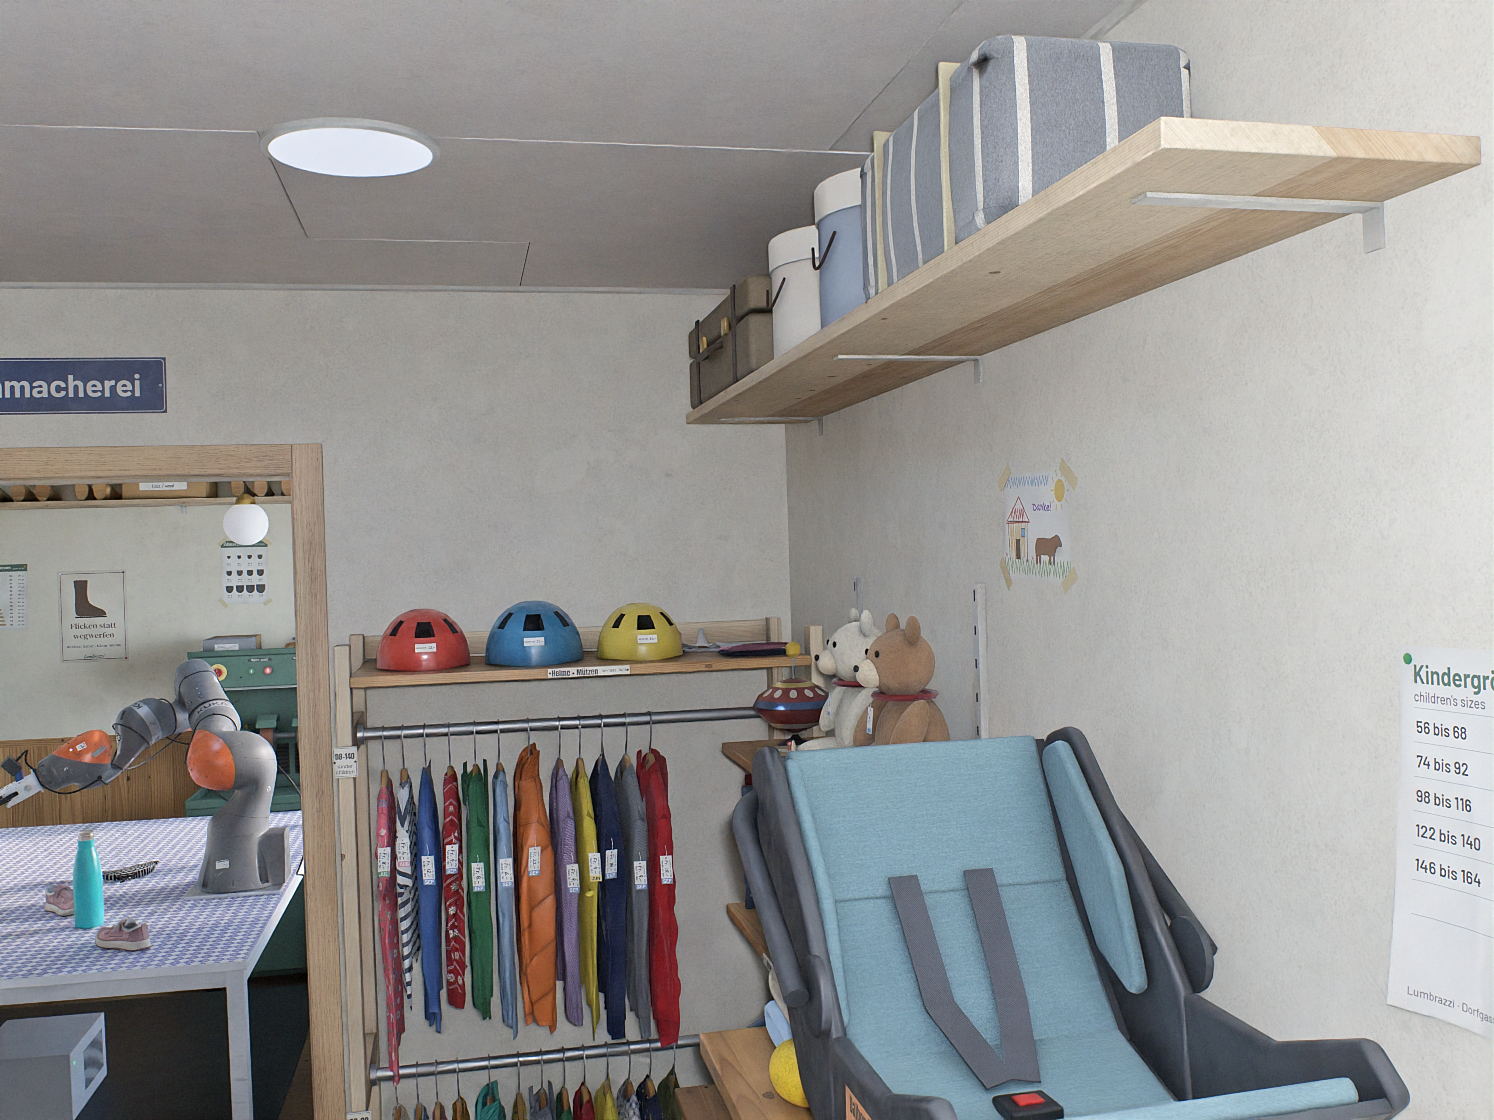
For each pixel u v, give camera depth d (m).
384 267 2.676
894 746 1.511
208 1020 4.504
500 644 2.584
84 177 1.981
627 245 2.559
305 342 2.821
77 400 2.716
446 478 2.886
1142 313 1.453
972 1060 1.283
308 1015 4.536
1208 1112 0.963
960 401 1.989
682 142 1.918
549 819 2.836
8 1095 3.650
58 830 4.612
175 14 1.404
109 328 2.733
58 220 2.220
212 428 2.779
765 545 3.045
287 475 2.812
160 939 3.235
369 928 2.781
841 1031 1.208
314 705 2.813
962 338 1.729
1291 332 1.192
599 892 2.671
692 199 2.232
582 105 1.745
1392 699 1.075
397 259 2.608
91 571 5.849
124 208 2.163
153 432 2.752
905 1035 1.326
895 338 1.714
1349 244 1.110
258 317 2.799
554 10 1.433
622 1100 2.749
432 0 1.396
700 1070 3.010
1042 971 1.395
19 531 5.785
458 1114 2.625
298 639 2.806
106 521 5.866
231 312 2.787
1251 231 1.157
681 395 3.002
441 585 2.884
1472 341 0.976
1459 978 0.998
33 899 3.651
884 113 1.817
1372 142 0.936
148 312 2.750
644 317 2.983
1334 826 1.153
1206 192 1.021
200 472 2.762
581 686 2.951
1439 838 1.019
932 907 1.426
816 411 2.617
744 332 2.216
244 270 2.659
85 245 2.403
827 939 1.290
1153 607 1.450
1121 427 1.508
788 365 1.940
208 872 3.684
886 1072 1.286
